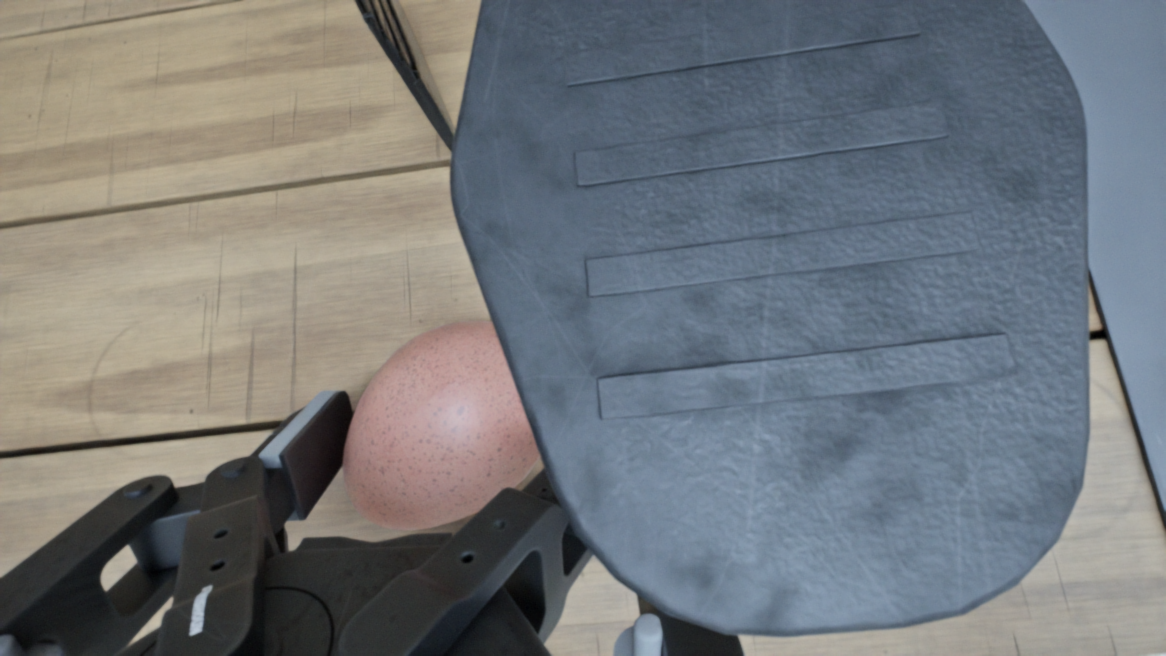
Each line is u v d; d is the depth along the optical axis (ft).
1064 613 0.550
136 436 0.696
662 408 0.229
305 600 0.296
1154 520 0.561
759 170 0.252
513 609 0.293
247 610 0.259
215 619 0.254
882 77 0.256
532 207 0.258
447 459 0.459
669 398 0.230
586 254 0.250
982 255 0.234
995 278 0.231
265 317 0.704
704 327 0.238
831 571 0.212
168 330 0.712
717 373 0.230
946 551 0.210
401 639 0.242
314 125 0.762
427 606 0.259
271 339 0.696
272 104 0.776
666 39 0.269
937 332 0.228
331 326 0.692
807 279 0.238
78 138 0.794
